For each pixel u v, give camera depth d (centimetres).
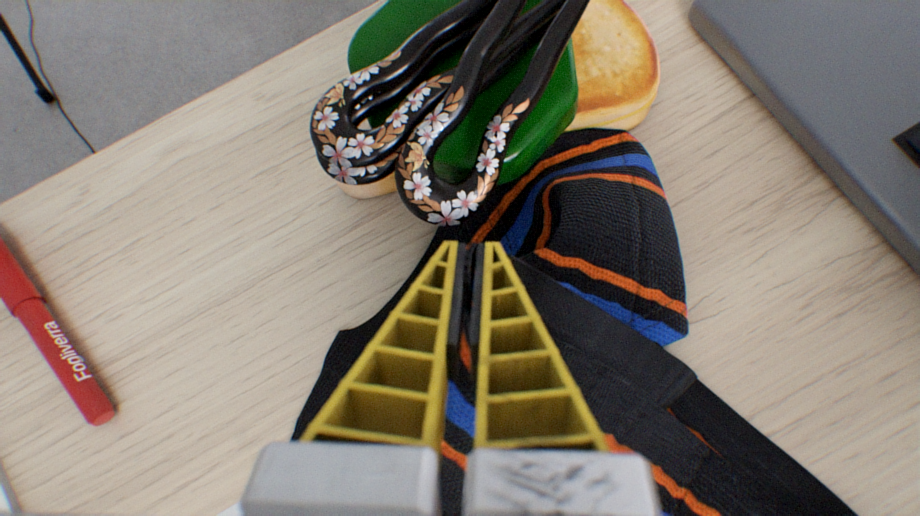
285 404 26.0
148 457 26.0
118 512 25.4
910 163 24.3
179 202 29.5
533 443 8.9
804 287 24.9
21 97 126.4
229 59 123.1
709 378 24.3
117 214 29.7
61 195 30.4
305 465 8.4
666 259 24.0
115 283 28.6
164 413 26.5
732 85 28.0
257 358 26.7
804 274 25.0
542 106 23.0
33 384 27.6
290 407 25.9
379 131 21.6
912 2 26.4
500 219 27.0
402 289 26.7
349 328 26.6
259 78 31.2
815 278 24.9
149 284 28.4
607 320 16.4
